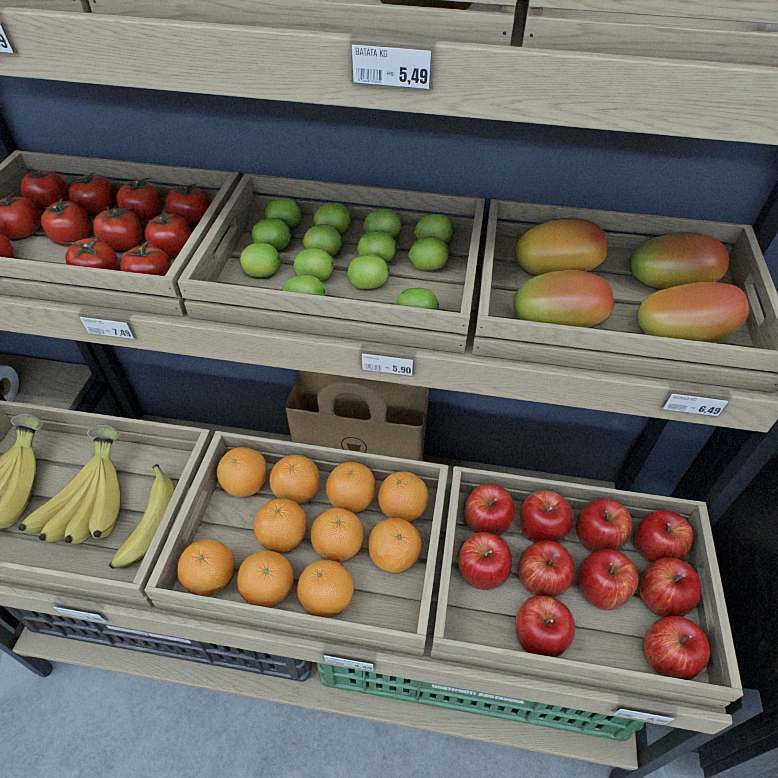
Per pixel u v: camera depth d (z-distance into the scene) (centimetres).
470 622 84.0
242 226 94.0
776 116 49.6
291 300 77.1
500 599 86.1
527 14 49.9
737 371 73.9
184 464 100.1
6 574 85.3
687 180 86.6
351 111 87.1
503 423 133.3
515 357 78.0
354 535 85.7
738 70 47.6
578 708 81.3
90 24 53.2
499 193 92.8
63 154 100.5
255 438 96.8
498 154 88.3
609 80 49.7
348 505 90.6
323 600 79.3
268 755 119.6
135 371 141.2
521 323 73.7
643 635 83.1
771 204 84.5
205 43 52.7
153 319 80.9
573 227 83.4
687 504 90.3
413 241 93.5
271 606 82.2
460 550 85.9
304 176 96.1
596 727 107.2
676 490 139.0
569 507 88.8
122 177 98.6
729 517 112.3
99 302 83.3
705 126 51.1
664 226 89.4
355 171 94.0
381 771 118.1
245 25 53.5
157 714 124.0
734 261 89.0
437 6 52.3
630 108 51.0
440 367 78.0
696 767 119.2
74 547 91.2
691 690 74.7
